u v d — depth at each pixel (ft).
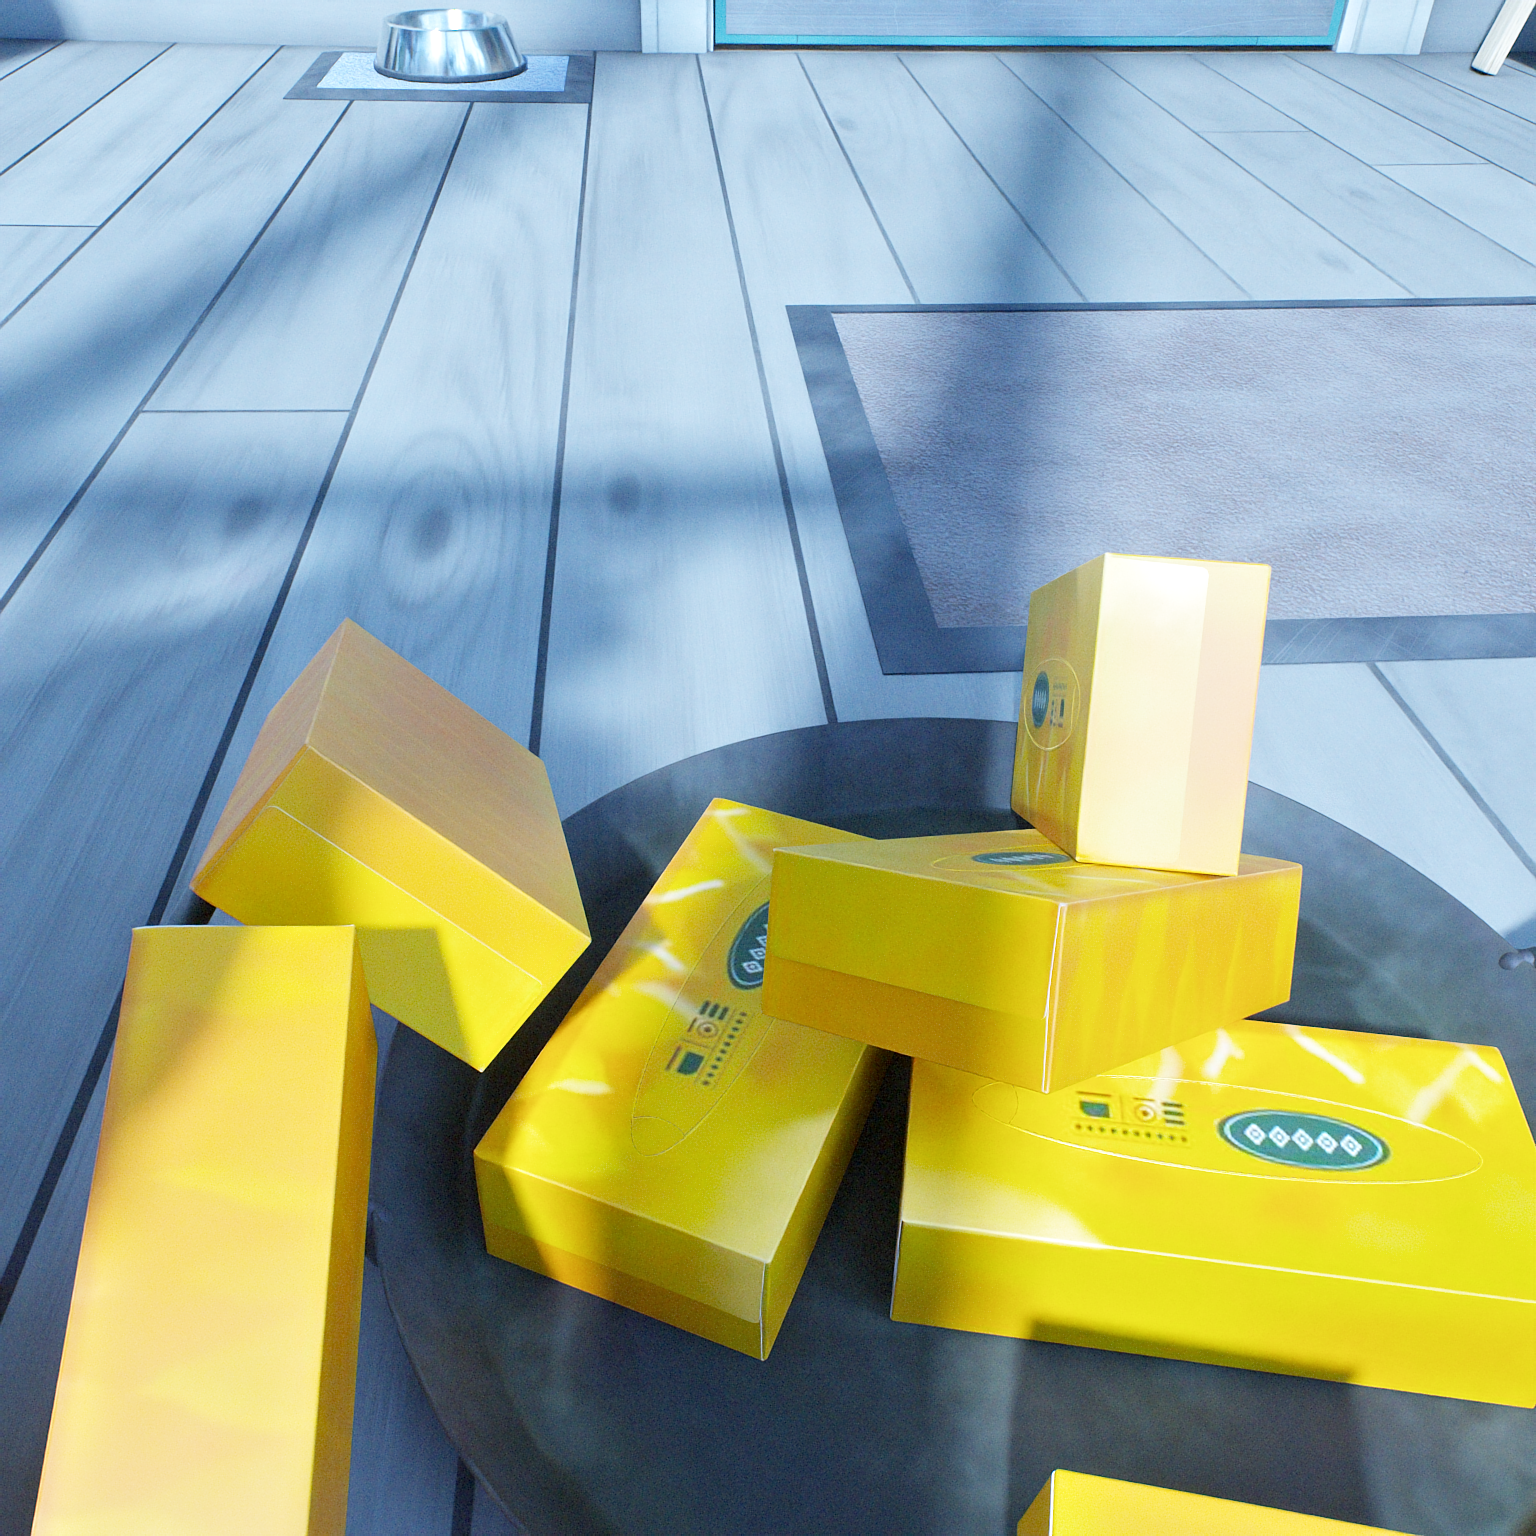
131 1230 0.938
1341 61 6.598
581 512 2.770
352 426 3.074
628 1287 1.360
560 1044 1.444
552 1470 1.247
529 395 3.238
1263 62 6.559
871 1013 1.253
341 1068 1.012
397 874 1.211
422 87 5.684
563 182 4.696
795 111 5.606
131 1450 0.879
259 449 2.968
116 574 2.530
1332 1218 1.295
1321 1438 1.295
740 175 4.819
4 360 3.321
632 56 6.406
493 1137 1.350
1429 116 5.705
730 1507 1.232
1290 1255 1.263
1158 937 1.293
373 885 1.208
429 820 1.223
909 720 2.022
